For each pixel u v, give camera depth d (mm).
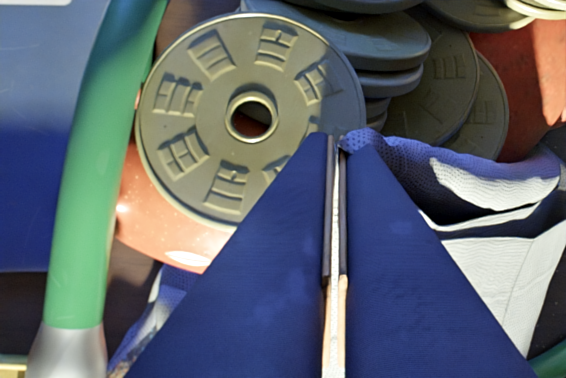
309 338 107
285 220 133
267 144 208
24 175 371
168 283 359
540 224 360
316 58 214
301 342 105
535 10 272
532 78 305
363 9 240
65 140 376
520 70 301
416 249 127
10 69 379
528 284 336
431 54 272
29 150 374
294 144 209
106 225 199
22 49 381
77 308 197
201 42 212
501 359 103
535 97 308
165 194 204
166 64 211
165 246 216
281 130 210
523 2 271
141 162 212
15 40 382
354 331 110
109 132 198
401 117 264
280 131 209
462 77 270
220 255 123
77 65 383
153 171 205
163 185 204
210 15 397
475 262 262
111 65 200
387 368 100
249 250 124
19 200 369
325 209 140
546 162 324
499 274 301
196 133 207
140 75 206
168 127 207
